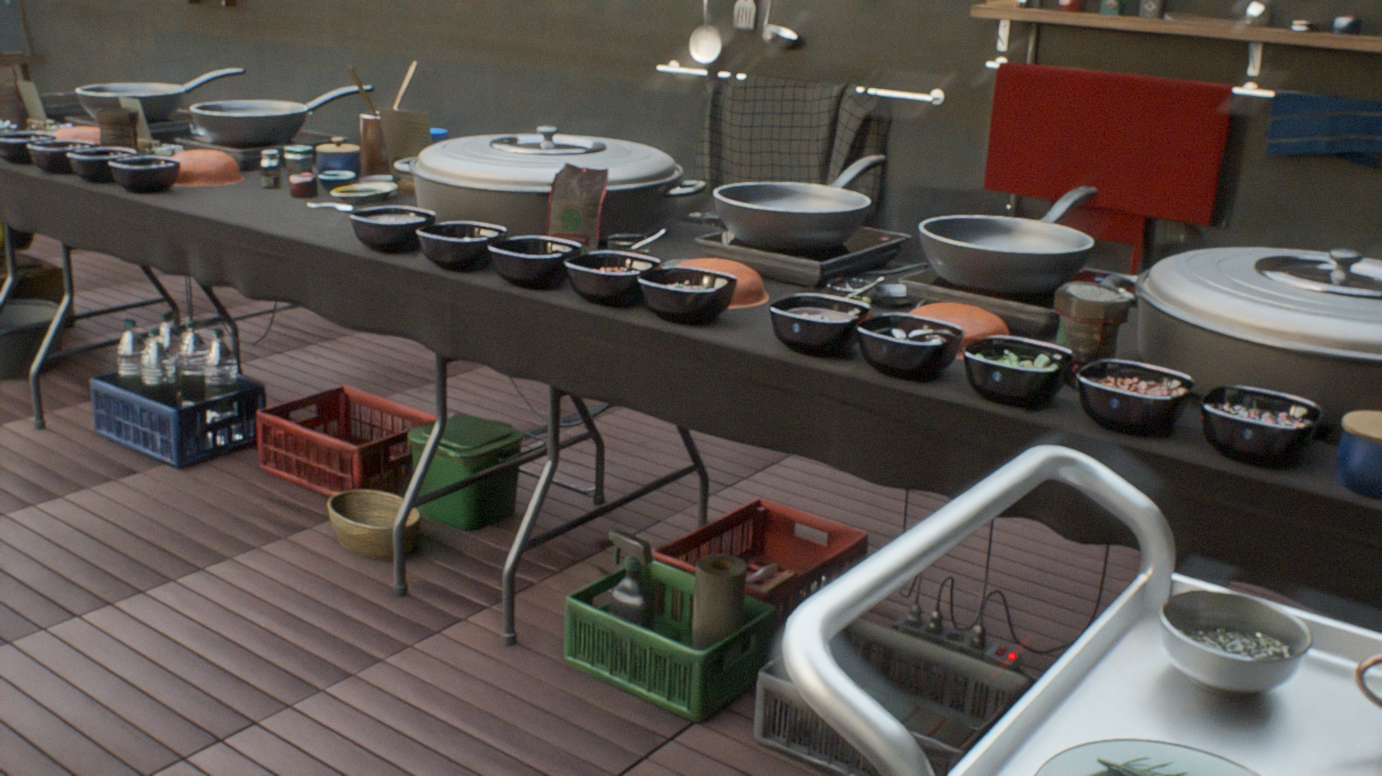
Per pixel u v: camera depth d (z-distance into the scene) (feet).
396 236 8.497
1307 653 2.784
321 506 10.757
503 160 8.997
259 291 9.309
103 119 11.210
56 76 21.601
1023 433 6.076
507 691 8.246
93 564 9.597
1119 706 2.801
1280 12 10.528
